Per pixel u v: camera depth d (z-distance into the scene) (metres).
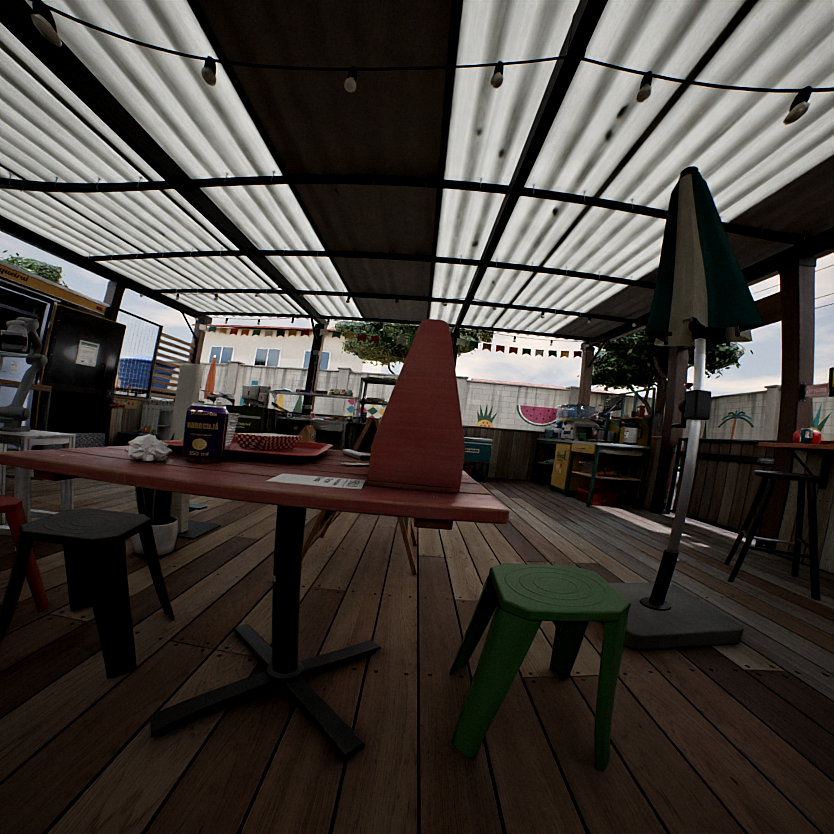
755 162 1.455
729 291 1.031
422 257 3.142
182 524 1.728
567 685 0.784
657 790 0.515
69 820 0.441
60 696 0.594
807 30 1.067
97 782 0.472
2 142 1.741
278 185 2.106
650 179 1.710
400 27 1.074
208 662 0.770
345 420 5.423
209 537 1.757
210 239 2.958
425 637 1.030
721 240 1.052
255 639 0.874
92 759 0.498
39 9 0.988
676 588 1.313
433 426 0.481
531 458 5.467
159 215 2.451
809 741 0.636
